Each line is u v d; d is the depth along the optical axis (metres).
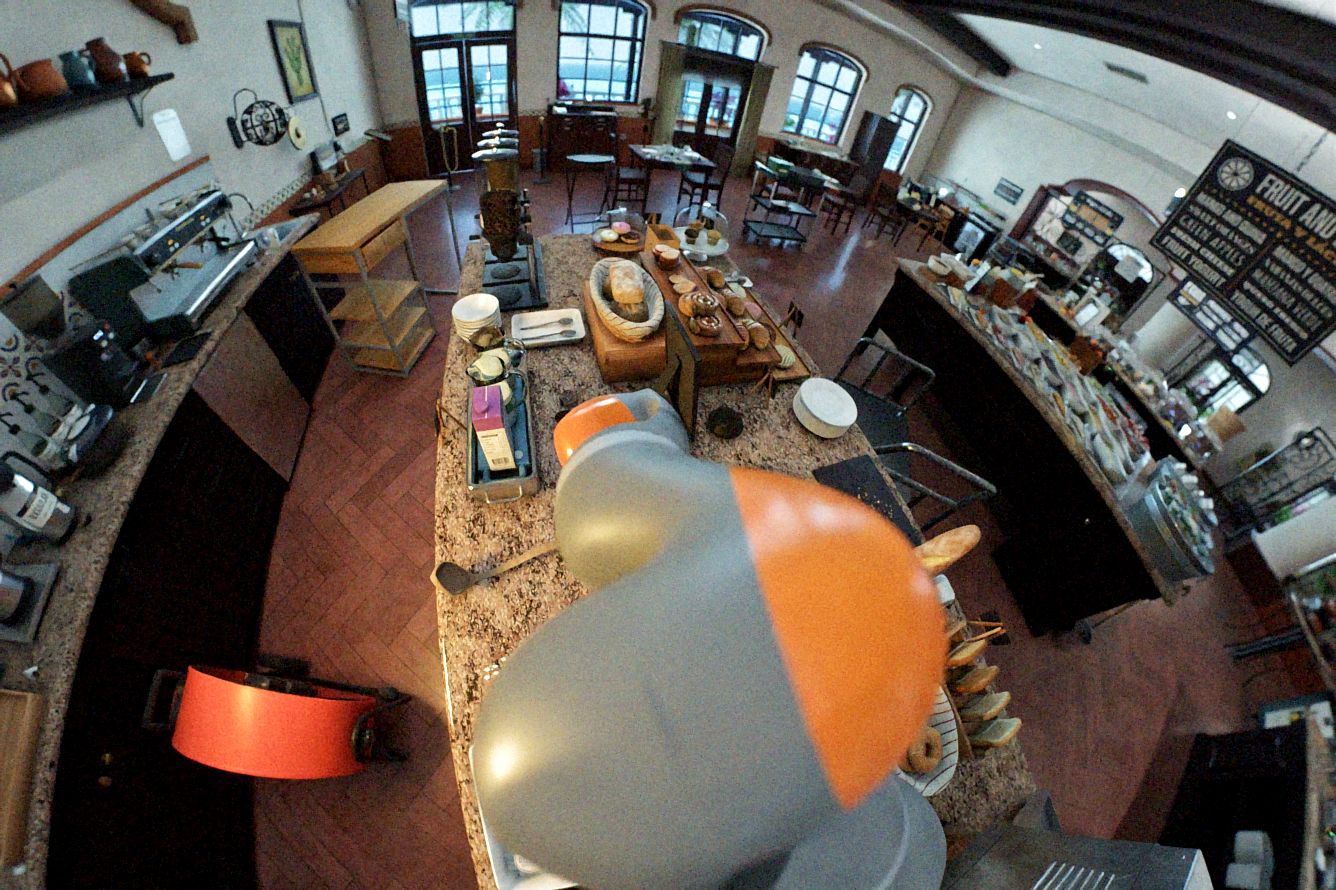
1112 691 1.221
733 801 0.072
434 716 1.156
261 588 1.277
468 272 1.426
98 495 0.564
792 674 0.085
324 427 1.902
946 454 2.387
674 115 5.137
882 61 4.556
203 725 0.464
